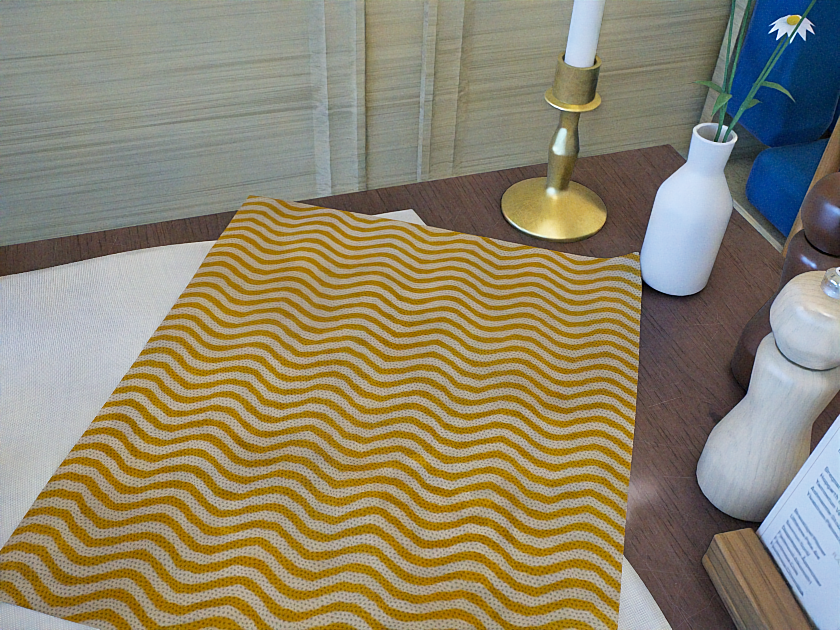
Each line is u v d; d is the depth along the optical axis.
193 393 0.530
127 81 1.083
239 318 0.582
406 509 0.473
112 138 1.127
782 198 1.273
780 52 0.494
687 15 1.290
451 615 0.426
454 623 0.423
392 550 0.453
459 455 0.502
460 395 0.537
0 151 1.090
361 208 0.684
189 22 1.060
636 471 0.502
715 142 0.546
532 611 0.432
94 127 1.109
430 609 0.427
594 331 0.587
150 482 0.480
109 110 1.100
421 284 0.614
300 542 0.455
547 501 0.481
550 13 1.213
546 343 0.577
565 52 0.612
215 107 1.144
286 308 0.591
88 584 0.433
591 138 1.387
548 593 0.439
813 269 0.481
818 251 0.480
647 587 0.446
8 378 0.535
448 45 1.186
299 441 0.506
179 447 0.499
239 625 0.420
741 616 0.425
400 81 1.201
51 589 0.430
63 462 0.487
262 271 0.619
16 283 0.600
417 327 0.582
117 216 1.205
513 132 1.329
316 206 0.682
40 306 0.584
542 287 0.619
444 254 0.642
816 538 0.405
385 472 0.491
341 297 0.602
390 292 0.605
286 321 0.581
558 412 0.531
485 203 0.696
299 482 0.484
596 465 0.502
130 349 0.558
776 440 0.442
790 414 0.427
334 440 0.506
